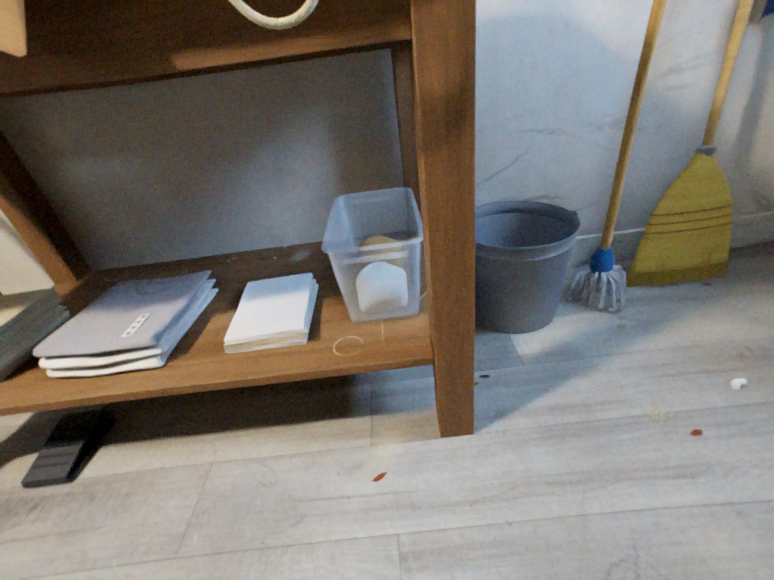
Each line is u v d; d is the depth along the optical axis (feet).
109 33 1.348
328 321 2.633
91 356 2.412
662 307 3.453
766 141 3.605
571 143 3.532
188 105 3.240
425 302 2.685
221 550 2.141
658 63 3.219
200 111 3.268
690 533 1.946
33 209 3.390
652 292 3.659
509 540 2.007
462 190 1.669
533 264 2.935
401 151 3.217
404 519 2.161
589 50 3.145
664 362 2.906
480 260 3.093
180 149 3.424
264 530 2.204
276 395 3.110
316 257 3.523
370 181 3.649
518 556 1.941
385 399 2.935
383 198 3.743
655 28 2.536
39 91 3.005
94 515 2.420
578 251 4.091
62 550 2.266
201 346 2.565
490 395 2.843
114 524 2.352
